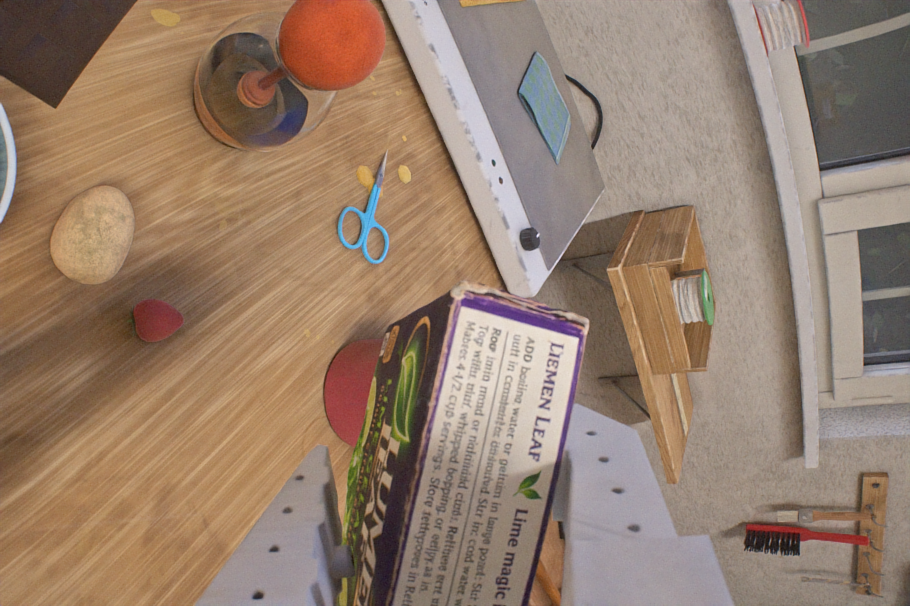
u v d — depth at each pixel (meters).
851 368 0.861
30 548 0.198
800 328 0.758
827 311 0.855
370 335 0.413
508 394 0.091
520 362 0.092
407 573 0.080
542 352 0.094
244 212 0.330
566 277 0.982
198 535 0.271
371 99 0.445
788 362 0.849
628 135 0.786
